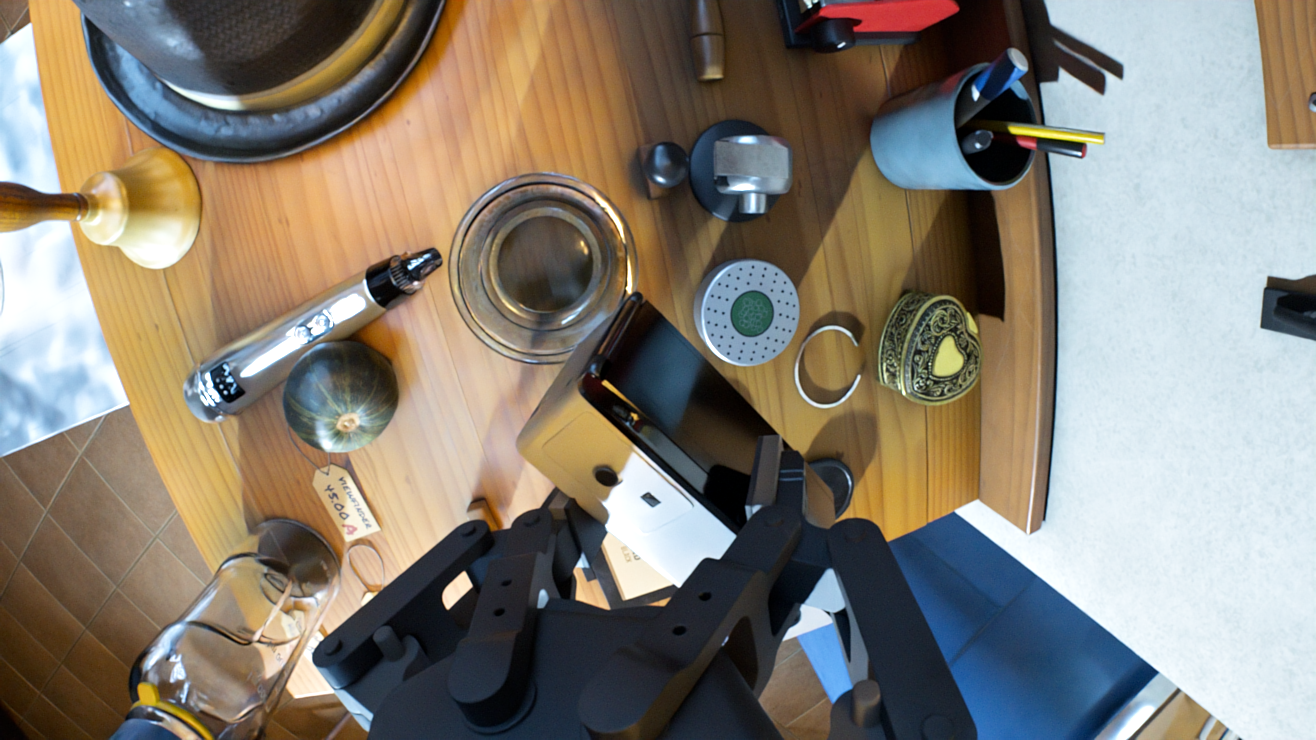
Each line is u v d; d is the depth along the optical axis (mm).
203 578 1116
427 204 309
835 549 103
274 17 199
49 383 357
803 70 325
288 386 264
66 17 220
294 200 292
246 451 325
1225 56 160
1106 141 249
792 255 357
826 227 356
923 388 352
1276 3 118
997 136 278
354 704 100
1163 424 255
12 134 293
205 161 273
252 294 301
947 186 303
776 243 353
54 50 224
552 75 302
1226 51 158
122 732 153
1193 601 238
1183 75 186
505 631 94
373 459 343
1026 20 273
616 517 147
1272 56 129
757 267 328
